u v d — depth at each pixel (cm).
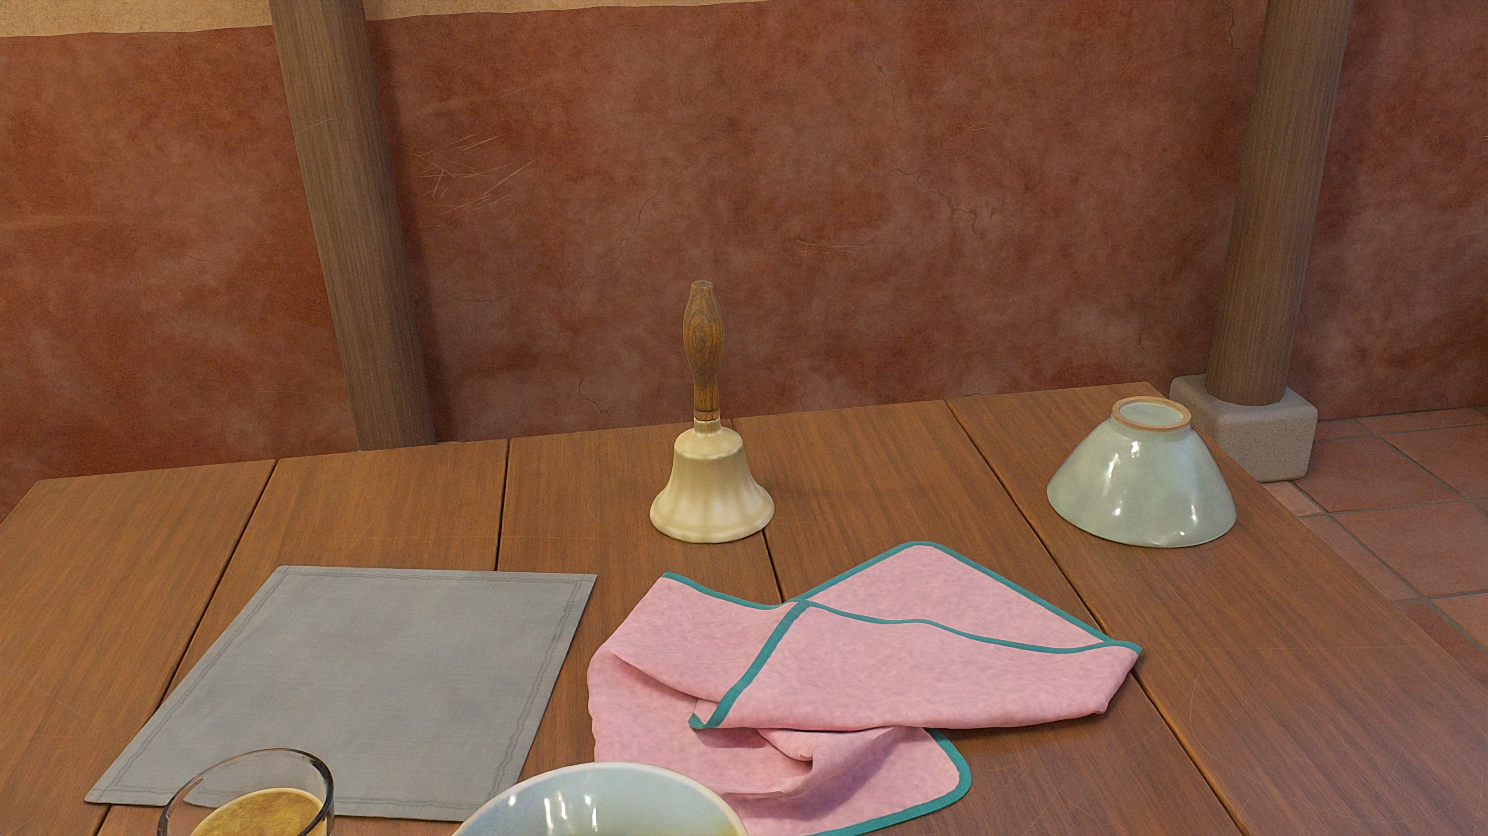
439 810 53.7
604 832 46.9
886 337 229.9
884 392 235.1
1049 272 228.6
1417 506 219.4
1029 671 60.6
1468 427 247.5
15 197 196.7
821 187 215.0
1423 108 224.5
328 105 177.2
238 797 48.6
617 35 198.6
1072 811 52.7
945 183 217.9
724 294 221.4
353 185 183.2
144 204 200.0
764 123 208.5
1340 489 225.8
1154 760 55.4
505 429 227.2
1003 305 230.3
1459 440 242.3
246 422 219.4
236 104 195.1
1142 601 67.0
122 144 195.3
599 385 225.9
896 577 69.8
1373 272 238.5
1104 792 53.6
